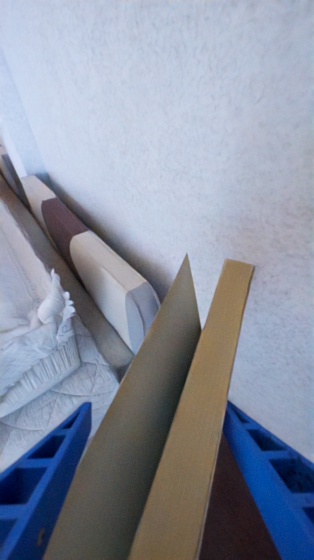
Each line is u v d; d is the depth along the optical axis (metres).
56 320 0.290
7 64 0.561
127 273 0.348
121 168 0.341
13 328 0.265
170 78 0.197
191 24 0.162
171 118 0.217
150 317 0.327
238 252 0.228
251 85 0.149
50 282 0.311
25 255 0.374
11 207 1.099
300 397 0.255
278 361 0.257
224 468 0.326
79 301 0.628
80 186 0.545
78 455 0.082
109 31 0.230
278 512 0.055
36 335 0.278
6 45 0.502
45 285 0.316
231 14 0.140
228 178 0.197
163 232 0.329
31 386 0.367
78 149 0.445
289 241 0.178
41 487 0.057
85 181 0.499
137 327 0.350
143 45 0.204
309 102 0.129
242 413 0.090
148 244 0.389
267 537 0.277
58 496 0.064
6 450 0.367
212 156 0.200
